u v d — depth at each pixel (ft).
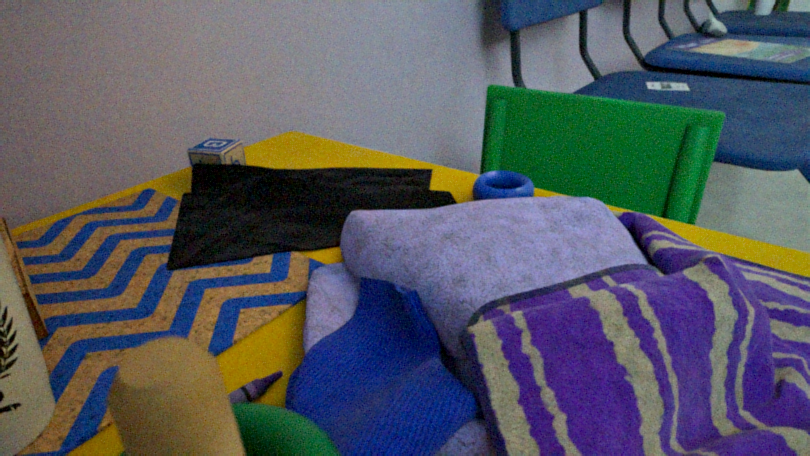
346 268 1.097
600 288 0.762
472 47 3.113
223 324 0.986
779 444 0.637
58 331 0.985
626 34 4.323
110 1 1.543
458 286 0.787
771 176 5.485
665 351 0.667
